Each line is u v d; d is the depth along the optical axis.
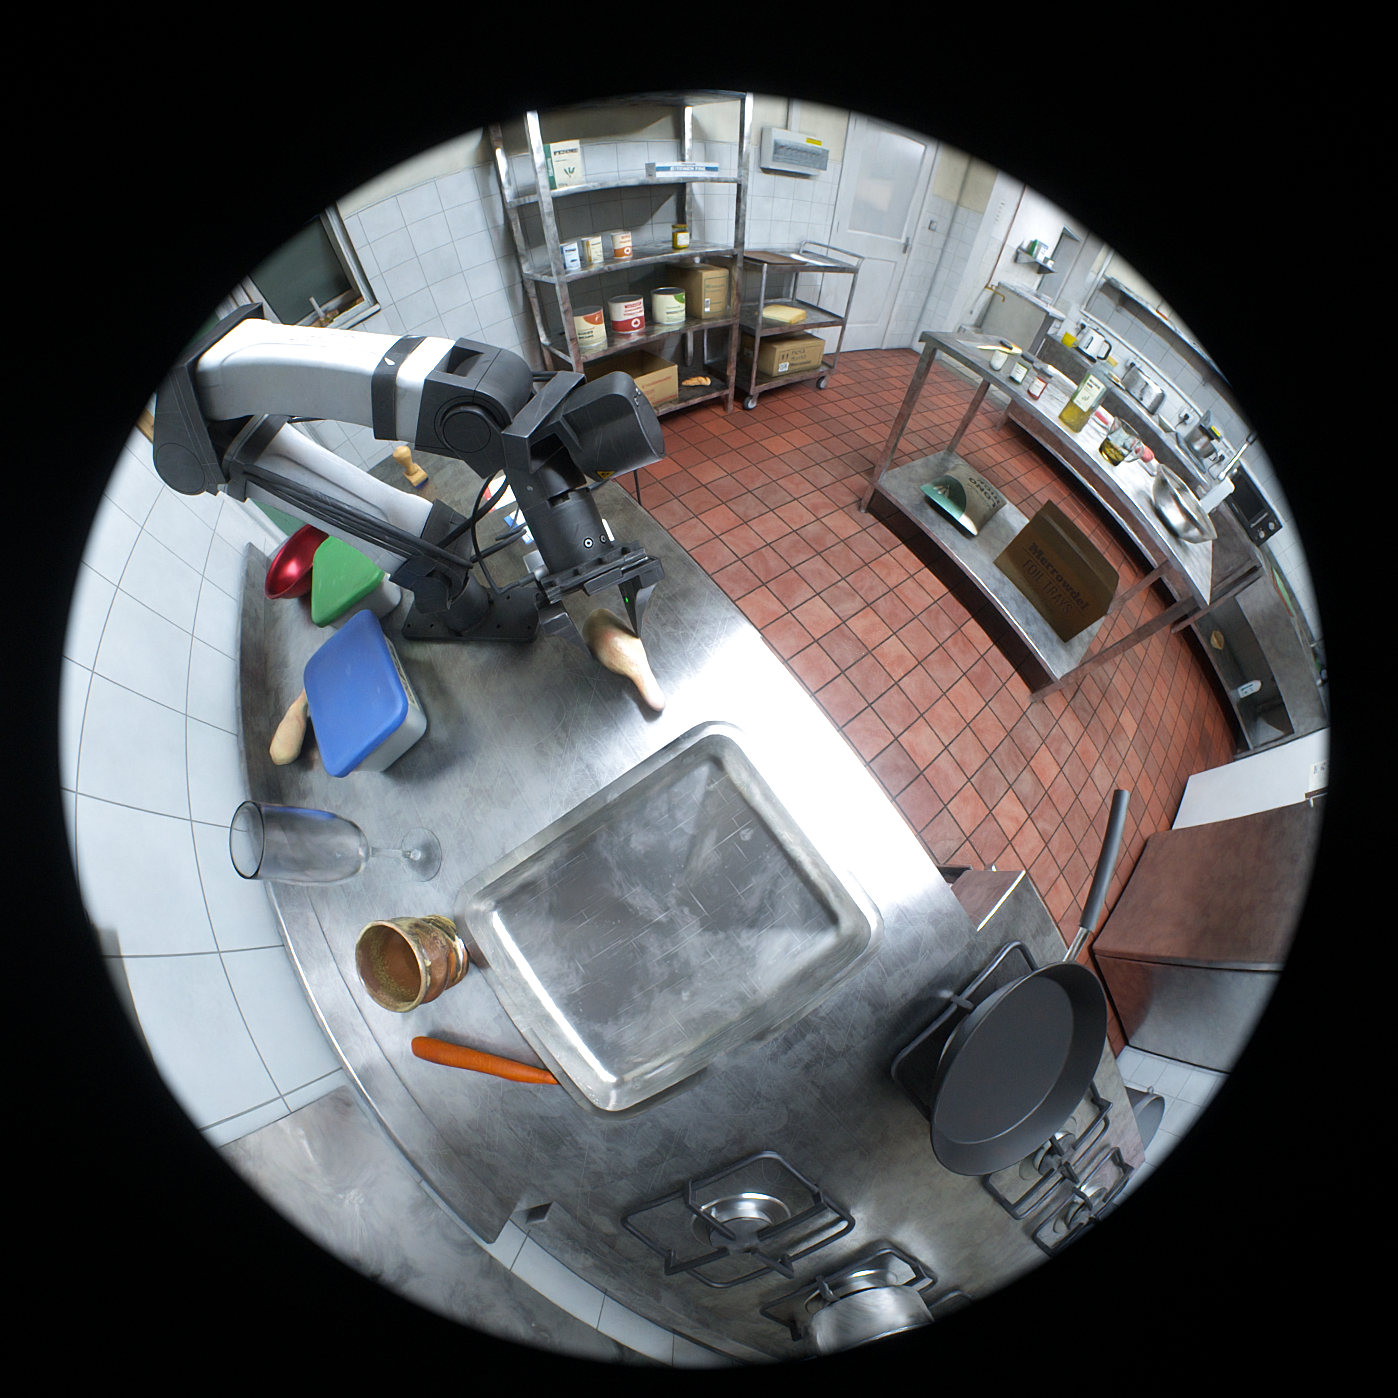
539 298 1.088
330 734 0.326
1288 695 0.719
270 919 0.271
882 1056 0.320
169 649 0.238
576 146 0.393
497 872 0.323
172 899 0.155
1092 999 0.255
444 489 0.520
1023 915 0.358
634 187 0.729
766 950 0.340
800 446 1.783
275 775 0.378
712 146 0.585
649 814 0.377
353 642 0.357
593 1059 0.304
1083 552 1.070
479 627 0.424
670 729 0.402
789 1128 0.298
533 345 1.292
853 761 0.392
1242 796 0.750
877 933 0.307
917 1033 0.326
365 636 0.359
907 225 1.167
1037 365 0.801
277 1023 0.200
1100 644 1.473
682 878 0.360
